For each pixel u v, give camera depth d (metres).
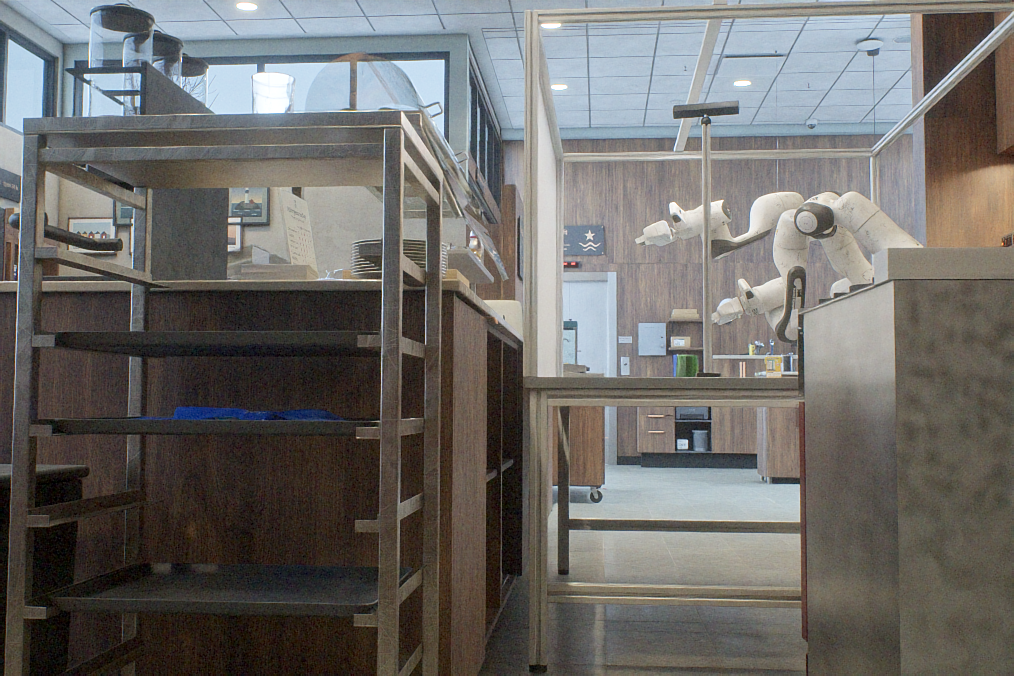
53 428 1.609
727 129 12.536
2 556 1.626
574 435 7.650
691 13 2.879
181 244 2.217
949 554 1.710
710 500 7.945
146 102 2.046
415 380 1.954
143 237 1.944
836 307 2.102
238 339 1.563
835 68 10.411
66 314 2.020
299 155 1.538
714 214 3.671
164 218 2.130
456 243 9.389
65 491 1.808
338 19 9.152
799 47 9.806
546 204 3.863
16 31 9.070
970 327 1.731
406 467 1.945
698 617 3.566
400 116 1.526
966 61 3.300
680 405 2.825
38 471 1.724
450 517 1.933
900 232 3.306
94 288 2.006
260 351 1.706
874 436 1.846
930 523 1.714
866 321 1.896
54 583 1.785
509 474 3.693
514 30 9.418
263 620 1.950
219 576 1.868
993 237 6.446
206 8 8.913
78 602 1.556
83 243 1.854
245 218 9.555
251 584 1.788
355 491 1.951
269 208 9.543
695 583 4.245
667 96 11.385
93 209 9.700
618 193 12.732
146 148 1.559
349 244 9.472
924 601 1.707
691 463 12.033
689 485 9.416
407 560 1.934
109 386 2.004
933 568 1.710
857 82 10.857
